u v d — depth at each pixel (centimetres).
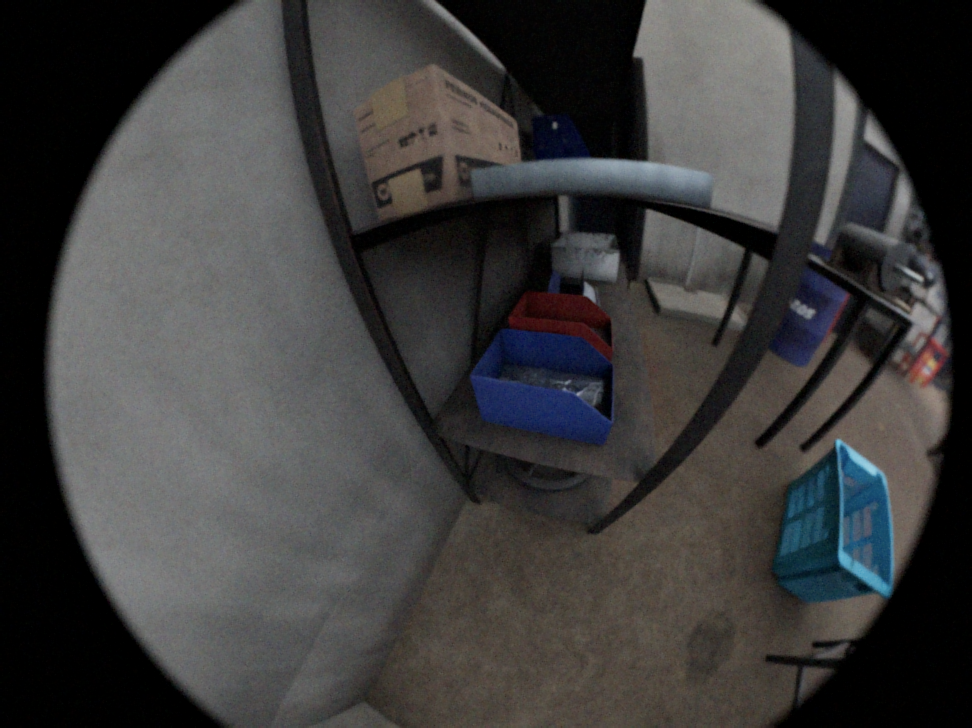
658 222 159.1
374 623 31.7
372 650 28.9
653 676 21.9
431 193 20.1
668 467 26.5
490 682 29.3
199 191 6.7
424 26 14.6
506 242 76.2
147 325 5.8
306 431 23.5
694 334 133.0
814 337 73.4
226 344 13.5
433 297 45.4
